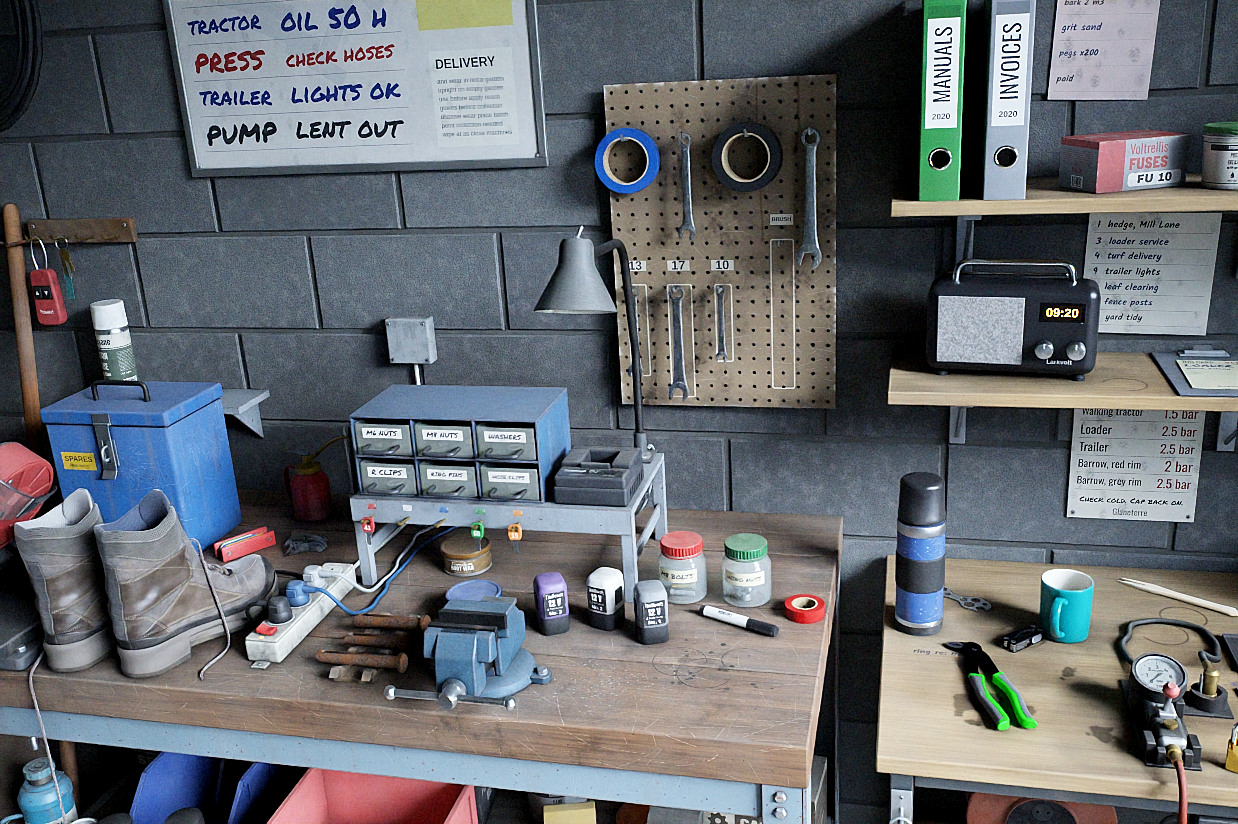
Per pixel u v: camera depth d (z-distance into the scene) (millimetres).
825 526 2117
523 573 2005
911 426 2092
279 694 1676
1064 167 1767
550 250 2151
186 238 2332
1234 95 1799
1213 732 1592
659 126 2004
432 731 1619
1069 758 1556
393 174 2180
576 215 2117
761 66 1954
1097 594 1979
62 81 2284
